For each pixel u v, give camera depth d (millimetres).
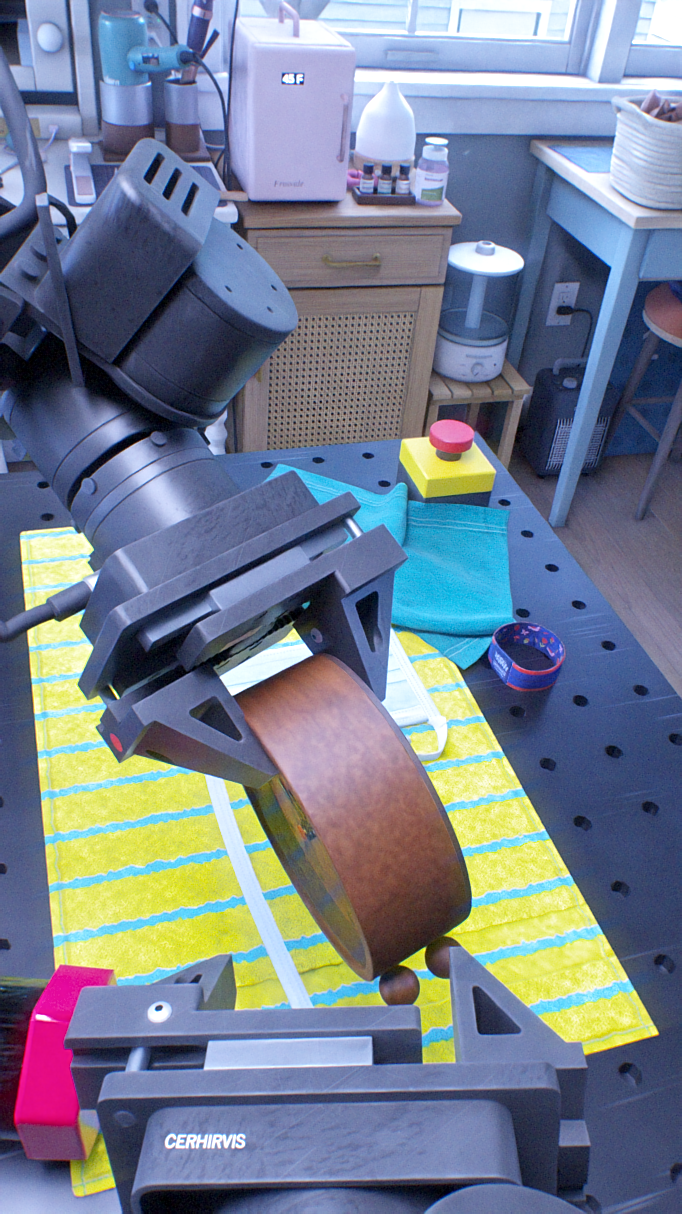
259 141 1673
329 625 351
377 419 2093
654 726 706
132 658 337
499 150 2179
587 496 2440
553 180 2164
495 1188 149
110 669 330
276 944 544
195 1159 206
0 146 1776
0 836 588
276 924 555
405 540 853
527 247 2273
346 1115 213
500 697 716
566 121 2159
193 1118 214
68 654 710
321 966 538
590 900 588
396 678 713
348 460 952
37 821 598
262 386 1958
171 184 329
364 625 359
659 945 568
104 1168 451
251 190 1726
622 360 2512
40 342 339
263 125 1658
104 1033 233
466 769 657
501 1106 214
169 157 315
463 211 2251
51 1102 408
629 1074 520
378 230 1808
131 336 309
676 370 2567
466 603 784
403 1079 216
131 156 298
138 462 331
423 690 704
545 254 2380
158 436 334
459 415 2610
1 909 551
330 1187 201
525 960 551
